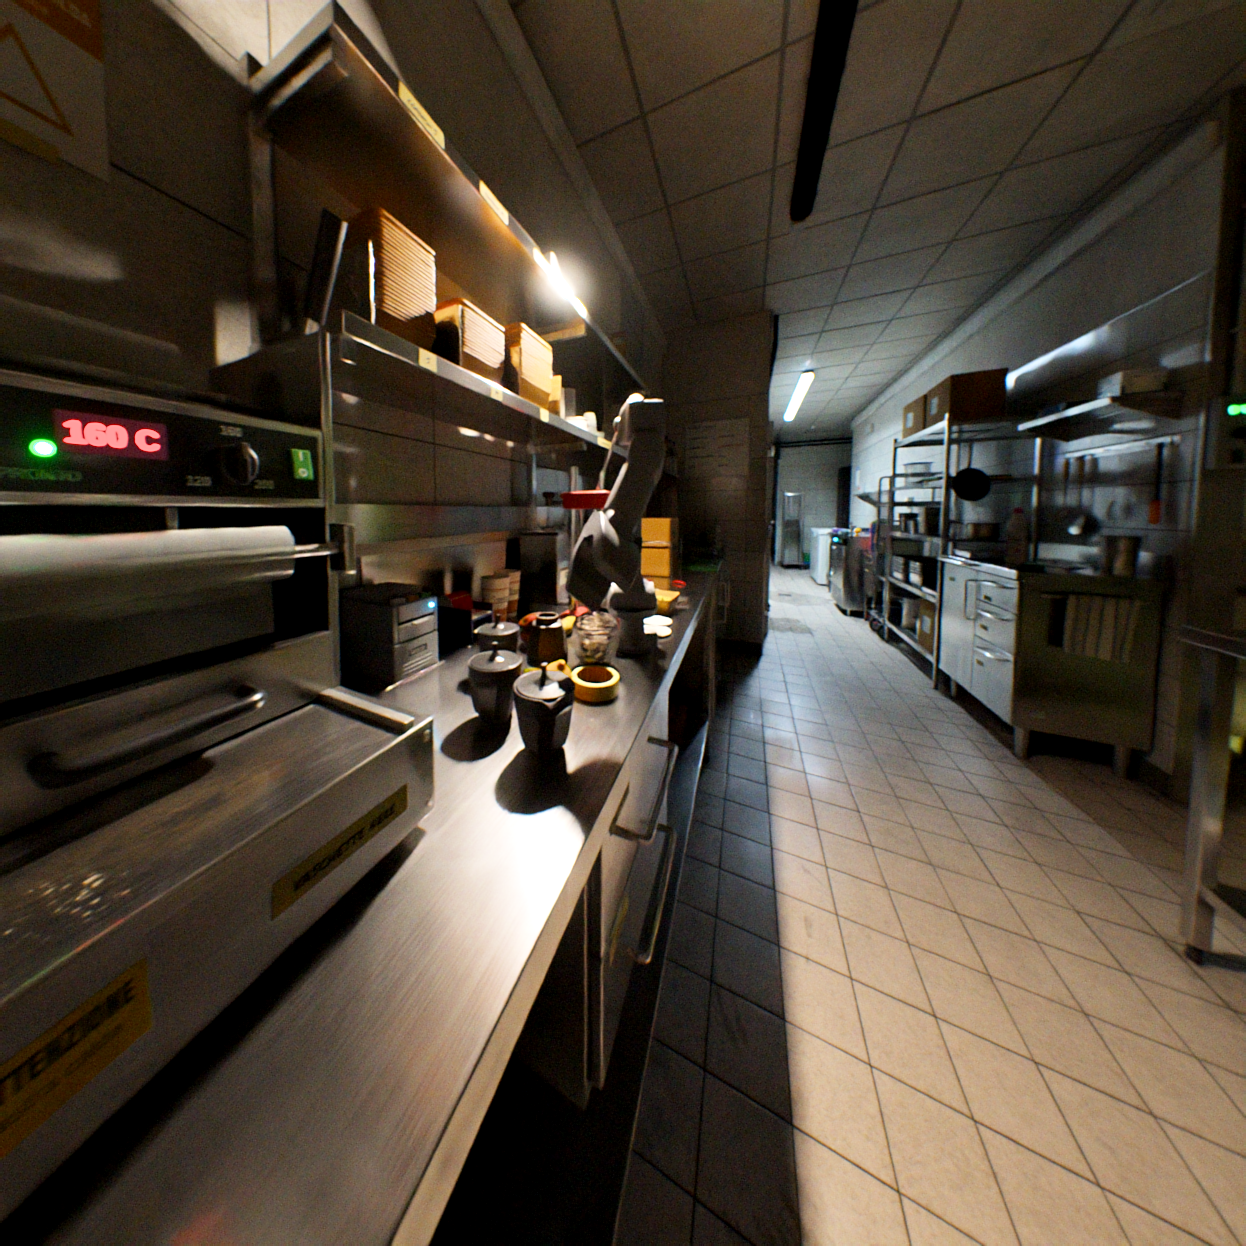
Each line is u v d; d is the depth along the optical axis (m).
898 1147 0.844
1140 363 2.037
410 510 0.995
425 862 0.370
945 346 3.982
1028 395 2.849
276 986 0.274
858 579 4.988
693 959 1.197
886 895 1.395
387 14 0.938
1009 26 1.458
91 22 0.518
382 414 0.945
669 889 1.155
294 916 0.286
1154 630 1.898
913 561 3.576
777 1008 1.079
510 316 1.314
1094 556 2.242
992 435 3.258
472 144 1.230
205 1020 0.239
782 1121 0.880
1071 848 1.587
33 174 0.480
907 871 1.487
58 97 0.495
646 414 0.678
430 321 0.744
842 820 1.732
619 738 0.571
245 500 0.389
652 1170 0.815
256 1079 0.229
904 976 1.153
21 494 0.269
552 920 0.327
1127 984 1.133
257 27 0.692
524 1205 0.631
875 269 2.932
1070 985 1.130
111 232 0.539
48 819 0.276
